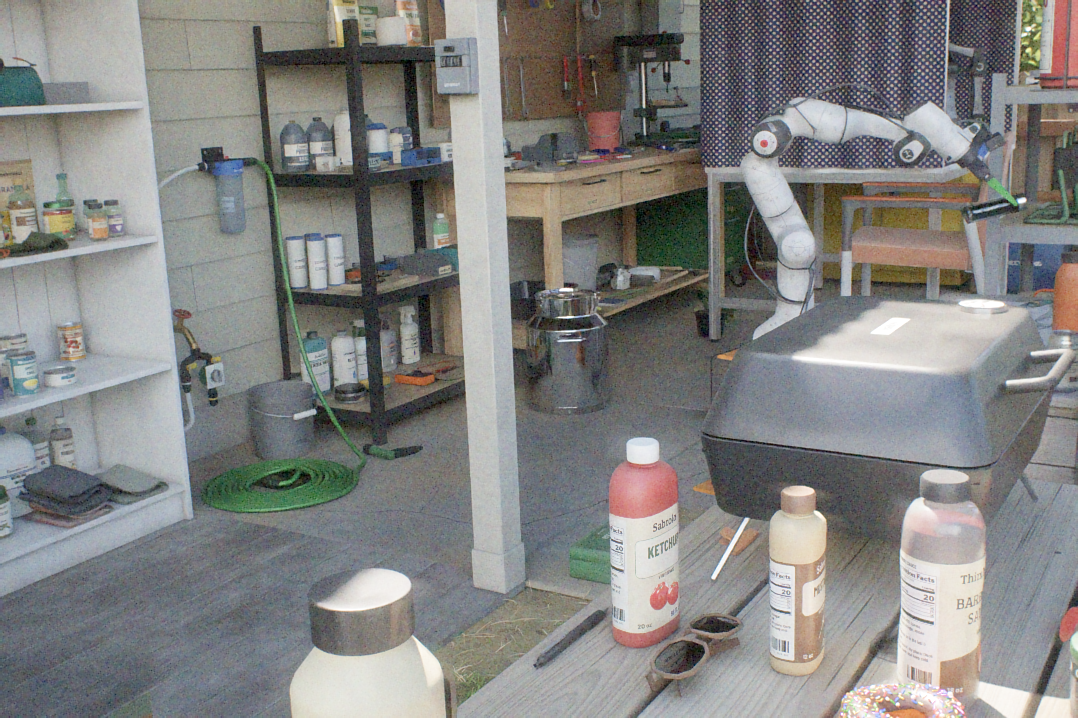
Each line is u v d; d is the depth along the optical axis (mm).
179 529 3608
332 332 4842
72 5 3476
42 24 3551
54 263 3652
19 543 3226
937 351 1218
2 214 3325
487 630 2883
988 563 1319
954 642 999
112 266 3623
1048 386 1200
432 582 3150
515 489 3067
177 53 4048
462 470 4066
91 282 3688
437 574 3200
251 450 4389
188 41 4088
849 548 1376
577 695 1073
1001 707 1024
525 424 4578
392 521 3617
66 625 2982
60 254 3218
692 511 3597
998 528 1417
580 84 6159
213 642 2858
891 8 5044
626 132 6865
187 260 4155
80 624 2985
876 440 1167
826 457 1192
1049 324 3139
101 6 3415
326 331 4812
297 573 3244
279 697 2586
